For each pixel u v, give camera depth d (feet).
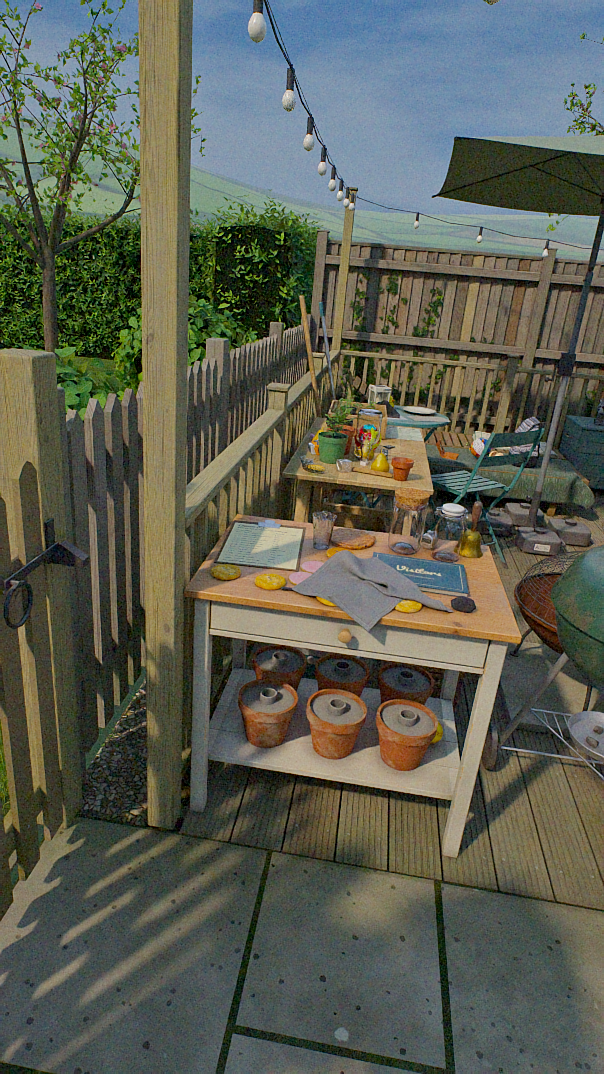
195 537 5.799
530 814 6.264
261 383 12.840
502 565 12.070
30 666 4.684
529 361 18.618
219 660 7.273
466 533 6.119
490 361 18.955
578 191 13.041
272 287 19.250
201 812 5.940
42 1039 4.111
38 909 4.931
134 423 6.409
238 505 7.449
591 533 13.279
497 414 18.408
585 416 19.102
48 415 4.404
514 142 8.846
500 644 4.869
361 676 6.488
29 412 4.251
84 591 5.750
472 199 14.066
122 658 6.933
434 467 14.921
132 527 6.725
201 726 5.571
